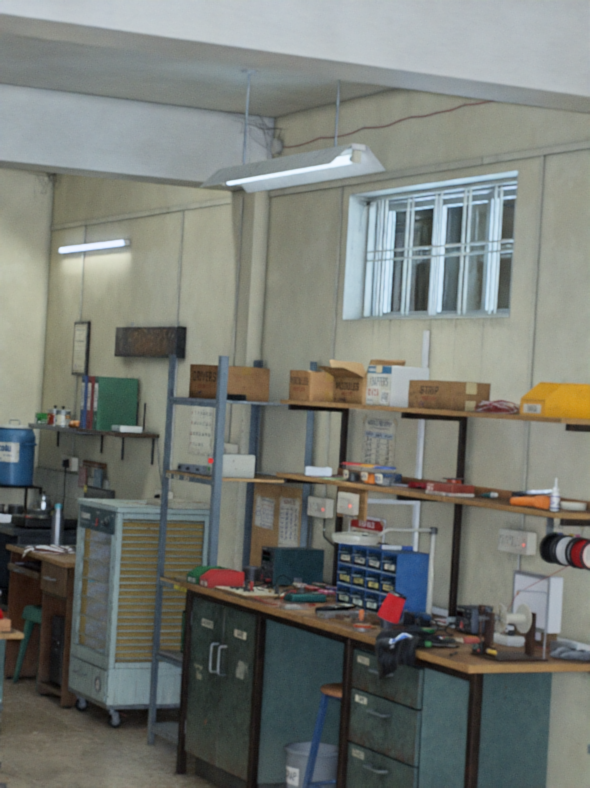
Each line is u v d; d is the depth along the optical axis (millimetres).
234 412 9580
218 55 5771
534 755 6997
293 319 9218
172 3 5511
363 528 8477
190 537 9775
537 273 7334
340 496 7938
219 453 8723
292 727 8054
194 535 9783
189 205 10404
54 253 12404
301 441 9076
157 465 10661
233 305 9656
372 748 7057
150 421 10786
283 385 9280
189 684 8586
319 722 7561
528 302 7388
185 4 5529
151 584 9690
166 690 9730
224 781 8321
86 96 9092
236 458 8821
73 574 10148
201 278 10240
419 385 7426
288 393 9227
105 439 11407
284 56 5723
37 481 12421
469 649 6813
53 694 10565
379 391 7735
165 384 10616
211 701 8363
